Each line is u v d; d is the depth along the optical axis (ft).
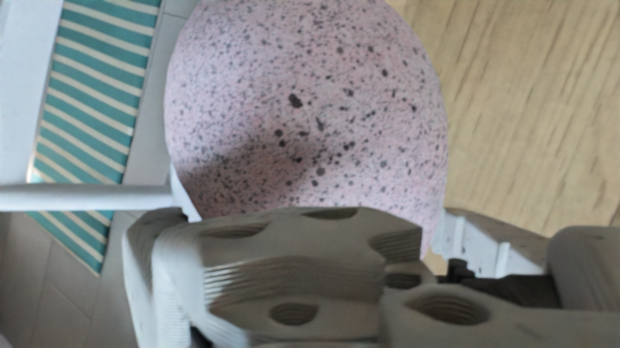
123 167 4.584
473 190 0.461
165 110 0.294
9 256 5.853
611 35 0.400
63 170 5.167
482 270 0.288
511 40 0.443
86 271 4.953
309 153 0.240
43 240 5.420
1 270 5.964
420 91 0.265
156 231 0.272
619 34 0.397
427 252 0.486
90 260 4.873
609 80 0.401
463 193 0.467
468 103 0.464
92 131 4.874
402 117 0.253
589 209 0.408
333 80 0.239
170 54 4.257
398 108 0.252
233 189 0.257
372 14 0.262
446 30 0.477
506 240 0.269
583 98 0.411
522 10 0.438
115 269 4.682
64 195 1.707
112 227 4.720
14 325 5.777
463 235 0.329
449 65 0.475
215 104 0.249
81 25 4.991
